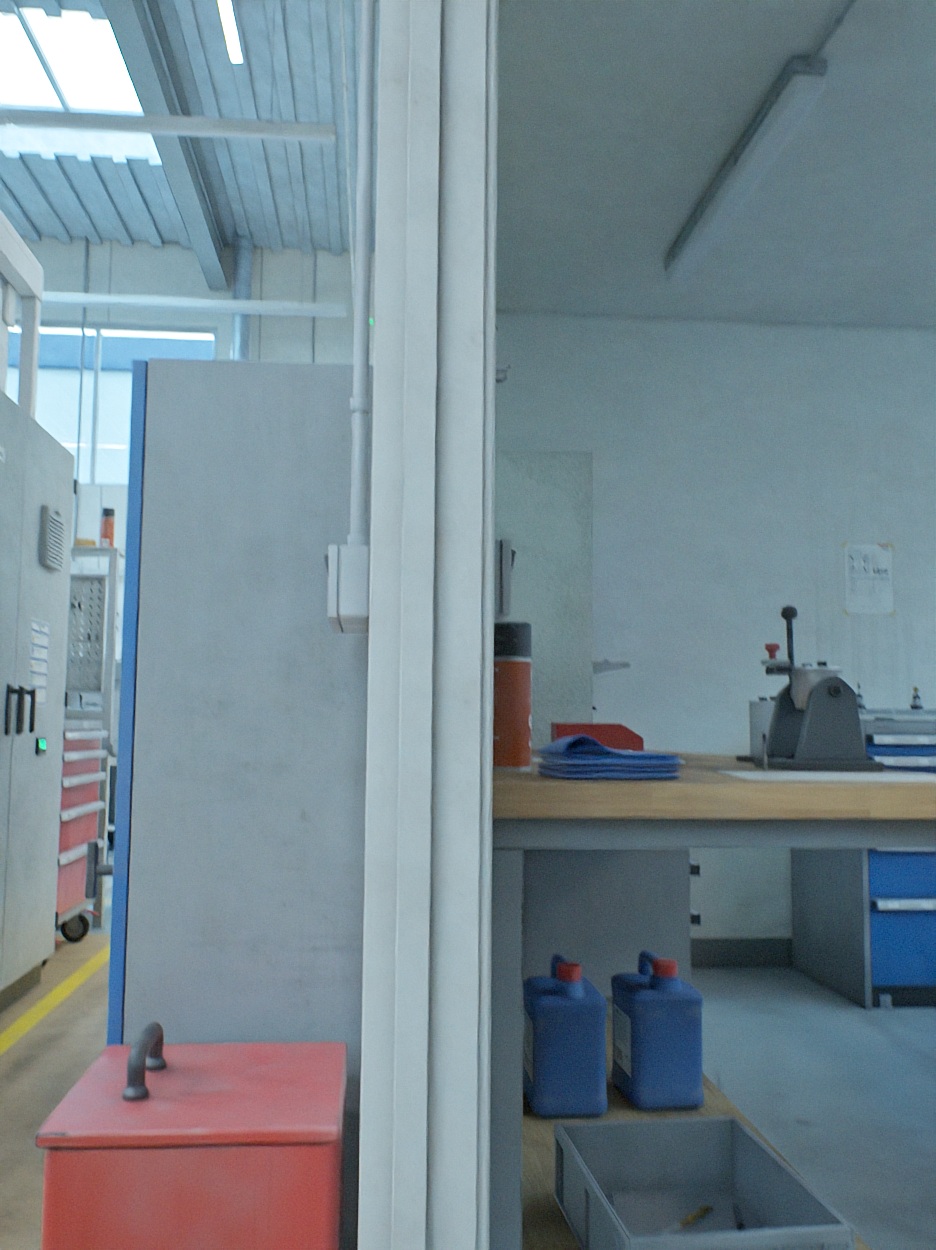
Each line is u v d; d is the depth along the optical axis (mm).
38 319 5247
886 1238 2084
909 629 4618
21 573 3640
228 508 1478
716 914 4443
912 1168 2419
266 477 1486
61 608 4112
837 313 4584
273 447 1491
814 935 4232
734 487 4610
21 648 3654
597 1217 1487
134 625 1456
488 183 1021
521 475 3545
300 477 1490
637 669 4506
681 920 2664
